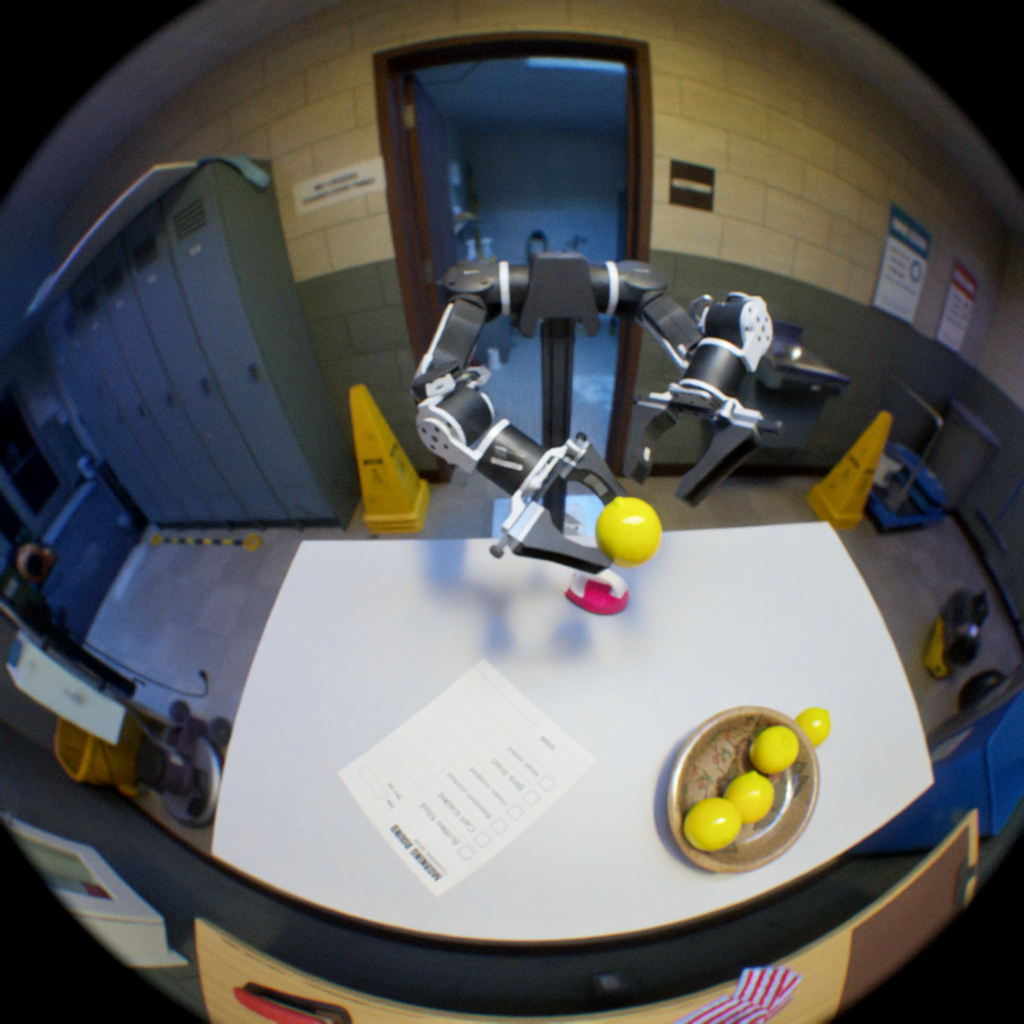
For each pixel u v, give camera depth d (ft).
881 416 3.834
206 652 4.007
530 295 1.763
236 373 3.520
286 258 3.451
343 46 1.292
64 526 6.567
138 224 1.669
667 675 1.485
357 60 1.540
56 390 6.296
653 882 0.810
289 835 0.926
